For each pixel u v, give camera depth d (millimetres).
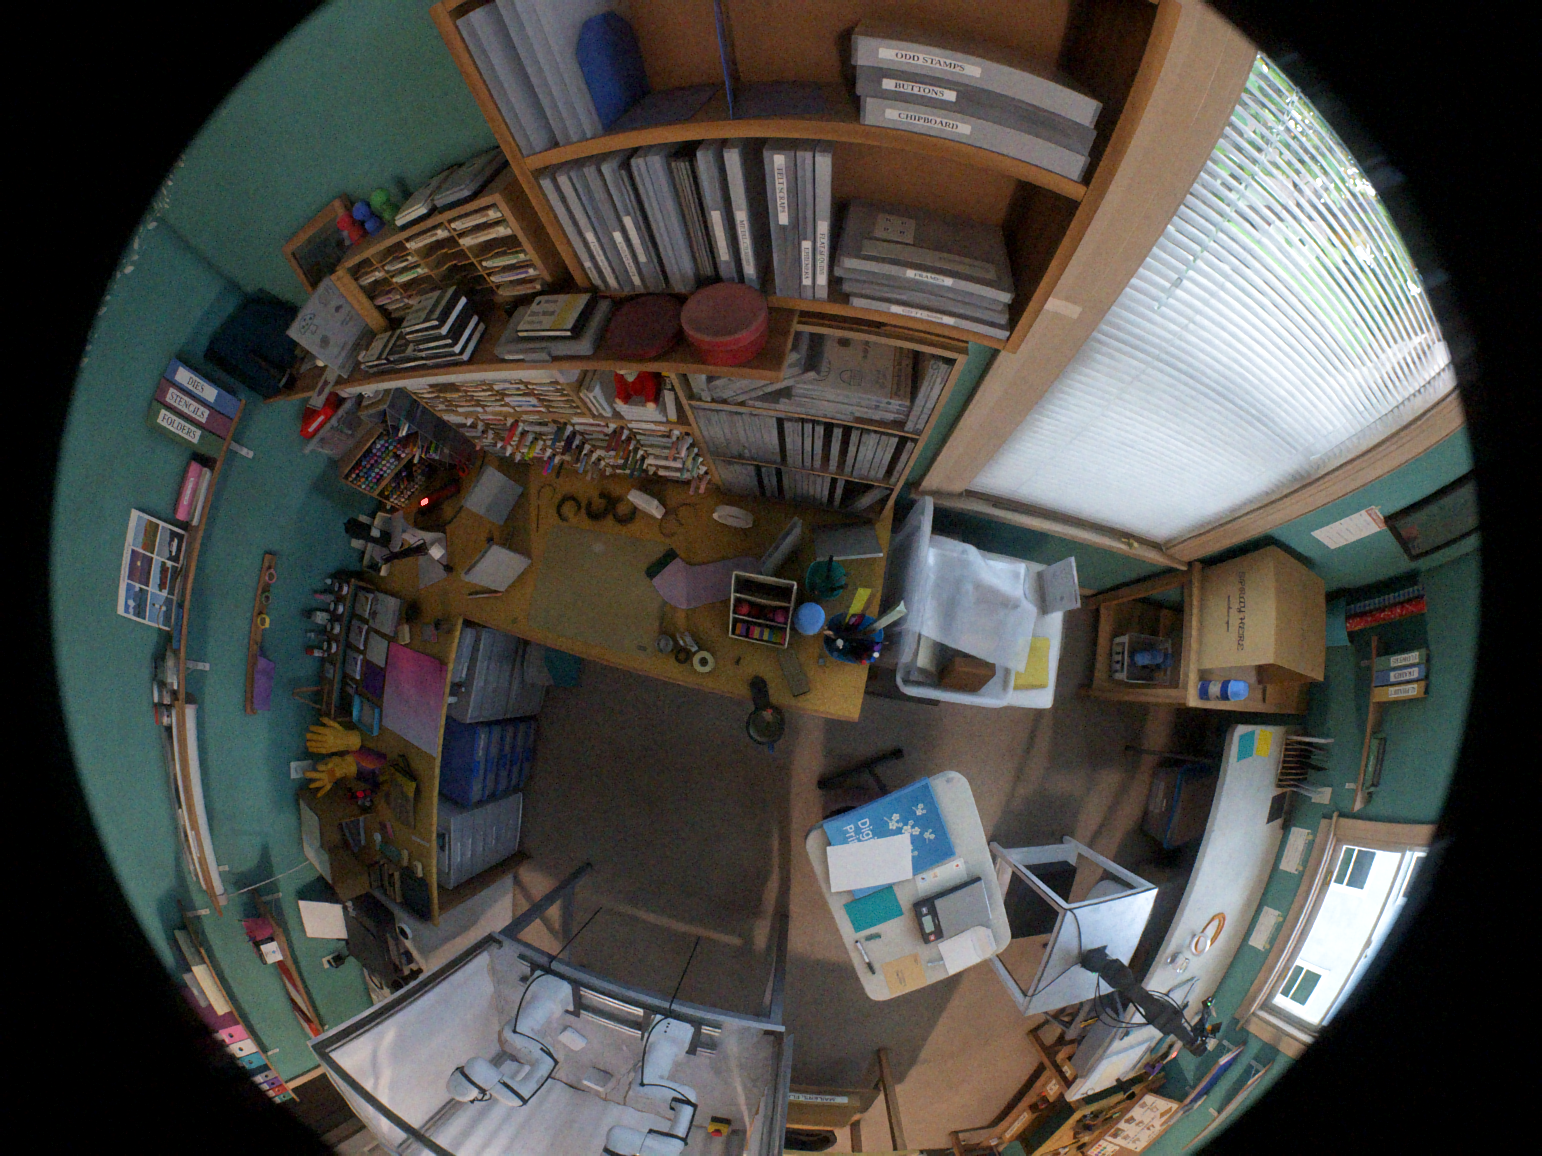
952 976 1386
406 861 966
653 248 398
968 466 967
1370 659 445
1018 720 1642
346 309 468
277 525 804
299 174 196
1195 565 995
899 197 381
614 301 483
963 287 363
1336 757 523
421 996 518
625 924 1574
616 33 168
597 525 1156
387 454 1036
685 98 250
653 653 1069
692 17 175
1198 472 668
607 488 1177
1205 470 646
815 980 1452
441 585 1168
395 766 1030
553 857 1665
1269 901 559
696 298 420
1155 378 501
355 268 404
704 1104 721
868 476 873
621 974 1506
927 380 530
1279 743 794
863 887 926
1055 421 740
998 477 1018
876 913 915
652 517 1146
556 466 1201
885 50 145
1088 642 1675
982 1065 1173
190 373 270
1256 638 687
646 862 1641
